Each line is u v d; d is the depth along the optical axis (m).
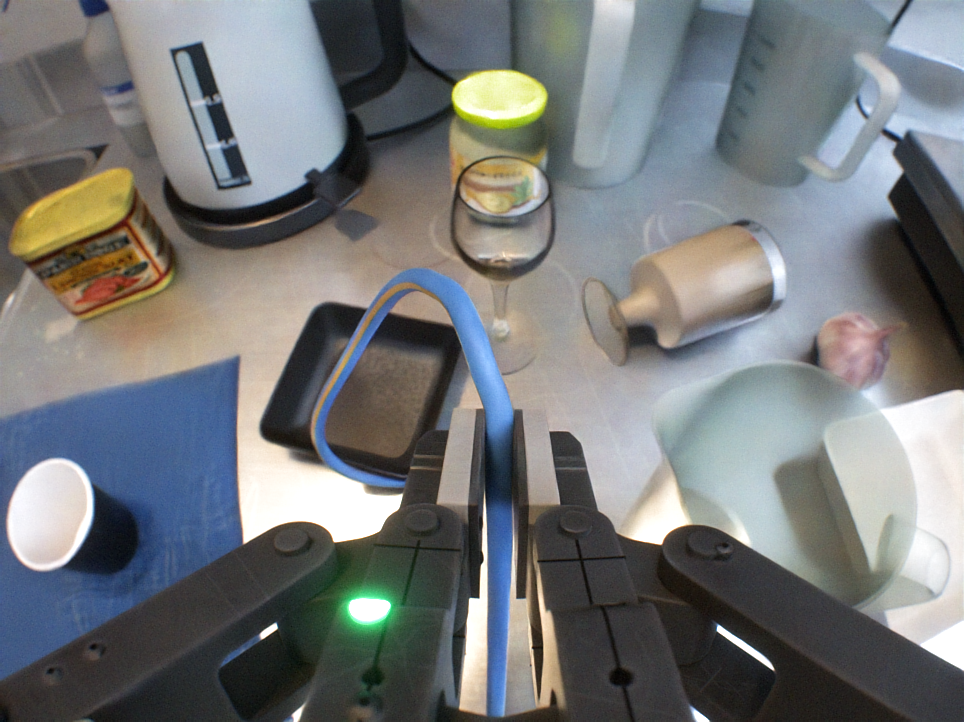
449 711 0.050
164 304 0.356
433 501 0.091
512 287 0.376
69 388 0.315
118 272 0.328
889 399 0.341
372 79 0.396
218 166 0.333
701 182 0.449
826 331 0.335
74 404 0.307
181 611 0.057
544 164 0.362
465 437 0.104
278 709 0.065
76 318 0.342
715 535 0.076
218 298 0.361
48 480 0.234
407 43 0.383
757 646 0.060
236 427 0.309
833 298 0.388
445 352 0.336
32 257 0.281
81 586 0.246
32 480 0.225
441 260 0.386
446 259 0.387
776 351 0.358
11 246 0.278
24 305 0.350
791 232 0.423
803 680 0.054
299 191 0.381
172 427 0.305
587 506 0.091
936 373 0.355
